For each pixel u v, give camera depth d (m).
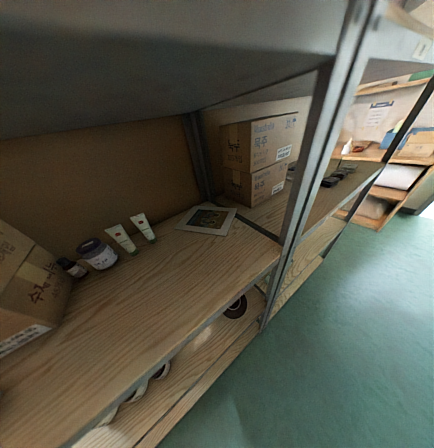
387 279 1.267
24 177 0.359
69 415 0.214
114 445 0.444
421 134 1.314
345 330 1.033
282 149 0.541
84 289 0.398
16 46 0.061
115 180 0.475
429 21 1.246
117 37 0.067
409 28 0.220
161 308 0.323
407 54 0.259
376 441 0.688
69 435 0.199
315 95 0.204
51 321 0.311
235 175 0.586
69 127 0.321
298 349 0.989
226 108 0.581
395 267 1.341
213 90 0.218
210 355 0.581
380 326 1.021
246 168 0.514
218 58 0.110
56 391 0.238
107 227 0.529
